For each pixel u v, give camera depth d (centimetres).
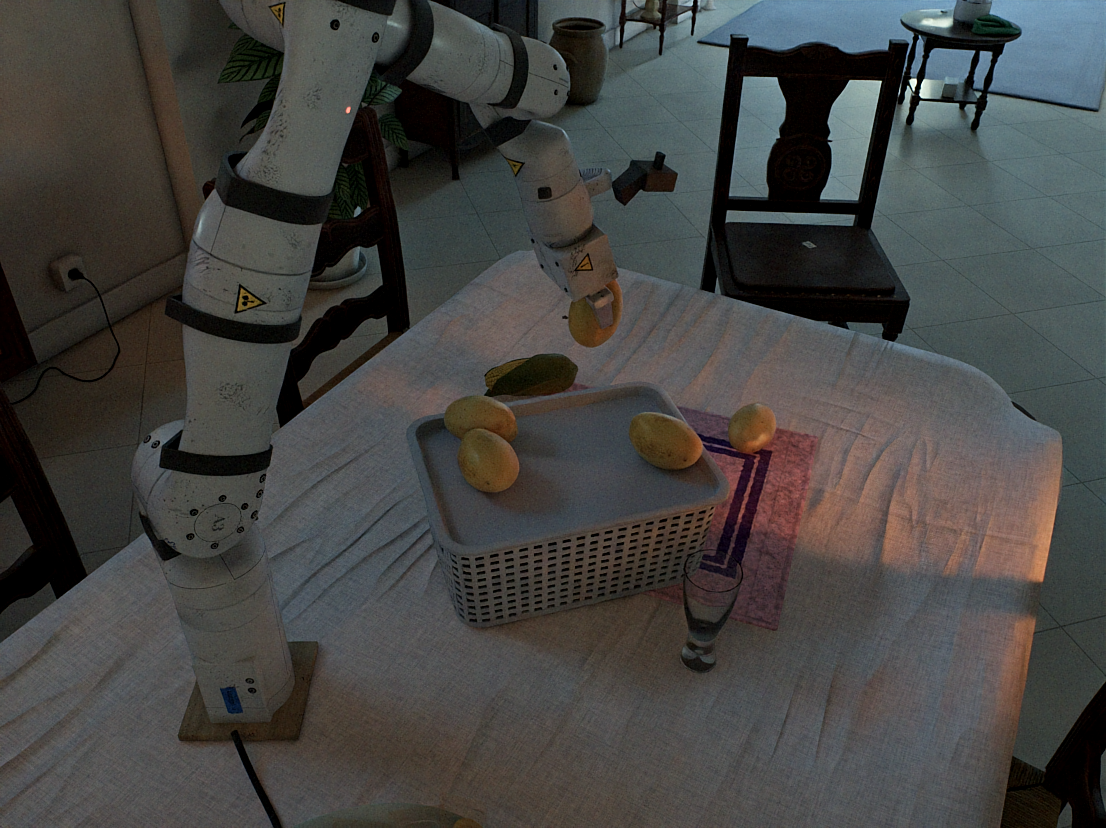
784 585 114.4
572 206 101.5
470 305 162.7
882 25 615.1
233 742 95.8
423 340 153.2
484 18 380.9
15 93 252.1
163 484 77.1
